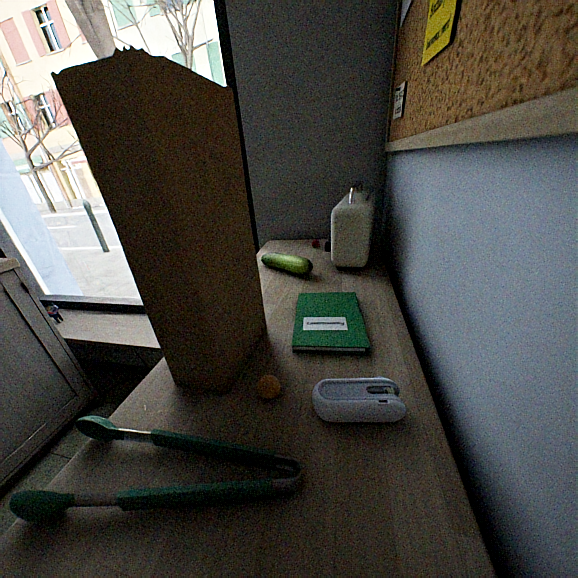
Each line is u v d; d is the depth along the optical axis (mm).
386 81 662
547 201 152
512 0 169
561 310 141
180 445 240
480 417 219
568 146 139
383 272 570
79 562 185
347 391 258
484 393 214
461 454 251
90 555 188
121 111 182
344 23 631
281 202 881
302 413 274
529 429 162
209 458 242
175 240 219
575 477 130
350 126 728
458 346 263
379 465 221
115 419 293
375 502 198
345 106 709
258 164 842
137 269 255
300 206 871
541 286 155
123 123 186
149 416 292
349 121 723
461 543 172
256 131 796
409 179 478
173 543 189
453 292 278
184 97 202
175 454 249
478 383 223
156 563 180
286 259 610
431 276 348
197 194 224
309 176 819
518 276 176
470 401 236
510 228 185
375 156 747
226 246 275
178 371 312
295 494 208
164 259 236
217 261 259
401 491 202
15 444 1060
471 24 224
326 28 644
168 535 193
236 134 282
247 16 672
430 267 352
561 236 142
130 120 183
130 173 205
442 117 287
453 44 261
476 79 213
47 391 1172
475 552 168
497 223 201
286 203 879
